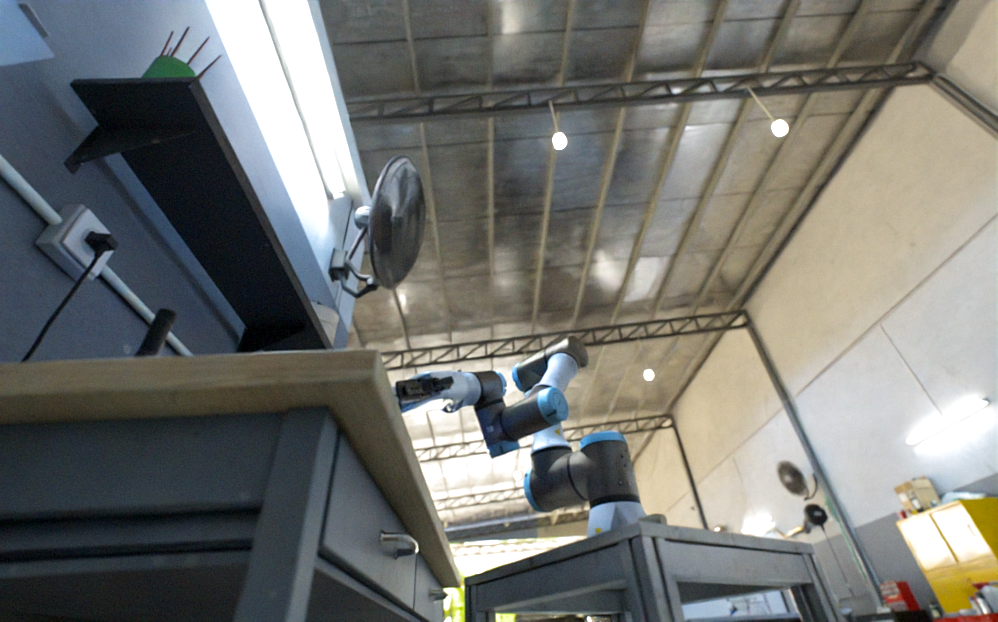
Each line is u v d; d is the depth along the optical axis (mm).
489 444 847
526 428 807
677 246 8224
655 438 15448
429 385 693
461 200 6745
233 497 435
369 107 5195
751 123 6410
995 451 5156
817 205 7719
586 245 7870
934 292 5784
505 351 10164
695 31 5318
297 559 395
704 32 5341
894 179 6281
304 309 1333
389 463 627
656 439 15361
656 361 11534
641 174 6839
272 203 1604
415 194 2097
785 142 6705
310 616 821
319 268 2052
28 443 468
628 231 7747
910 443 6184
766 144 6731
